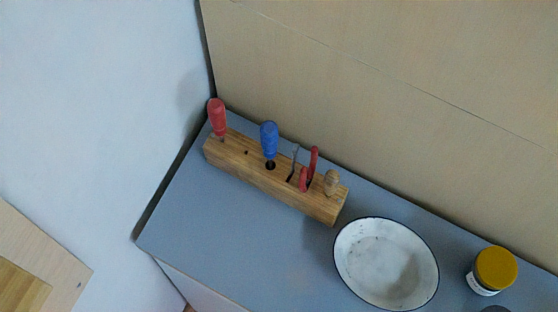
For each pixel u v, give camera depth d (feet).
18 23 2.010
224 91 3.921
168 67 3.273
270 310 3.600
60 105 2.450
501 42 2.274
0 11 1.909
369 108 3.176
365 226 3.695
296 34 2.930
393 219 3.796
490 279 3.387
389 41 2.611
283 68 3.276
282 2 2.765
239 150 3.698
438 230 3.772
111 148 3.044
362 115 3.276
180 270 3.691
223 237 3.753
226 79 3.753
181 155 4.068
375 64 2.809
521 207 3.252
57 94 2.397
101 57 2.588
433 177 3.470
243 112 4.054
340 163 3.961
